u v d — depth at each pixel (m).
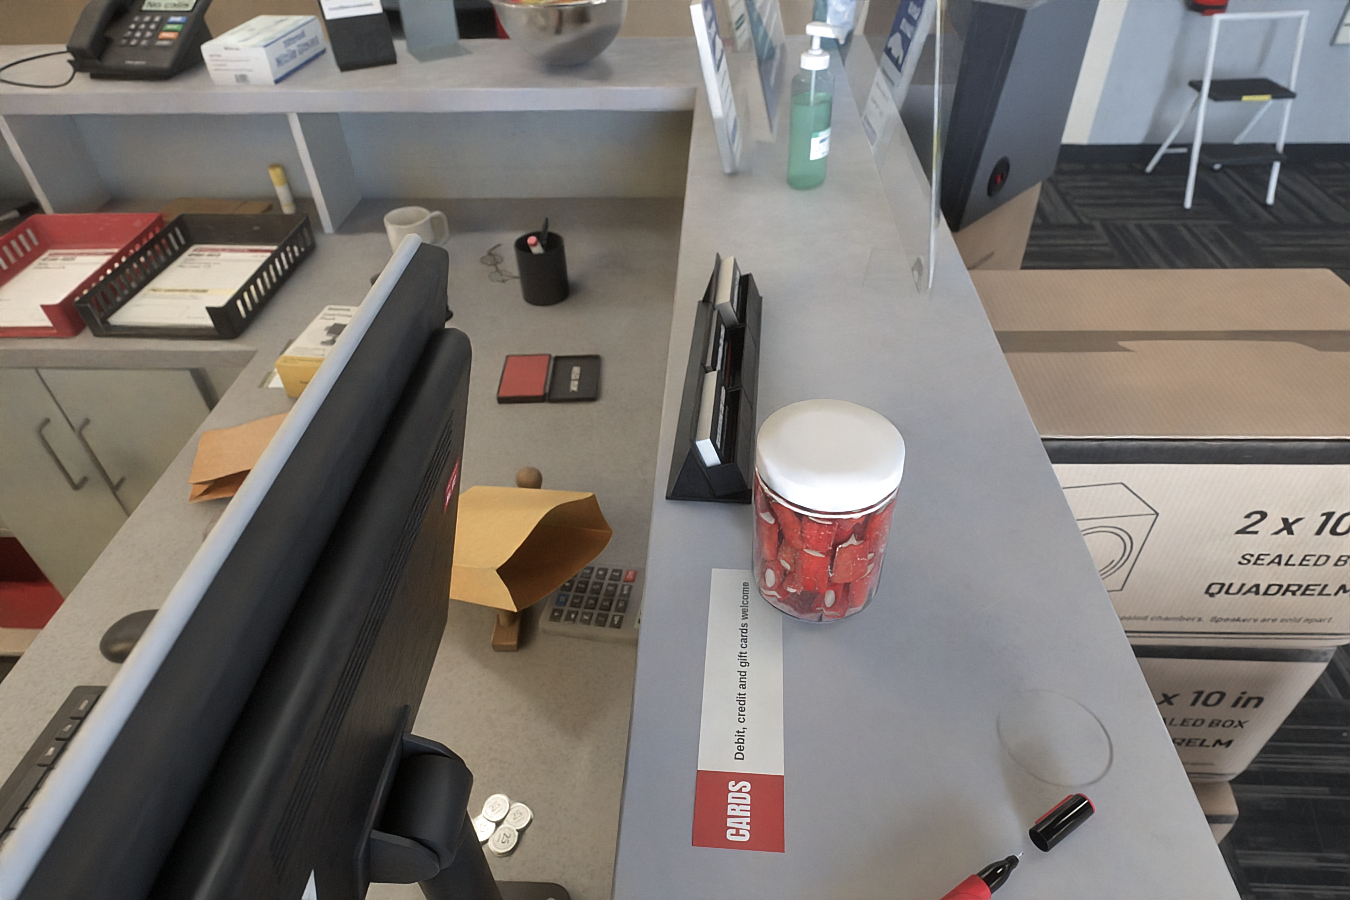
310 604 0.309
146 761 0.225
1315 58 3.883
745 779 0.482
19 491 1.598
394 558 0.364
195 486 1.087
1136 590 1.053
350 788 0.377
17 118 1.587
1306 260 3.432
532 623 0.921
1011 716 0.509
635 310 1.422
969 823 0.460
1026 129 1.671
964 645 0.549
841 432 0.526
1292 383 0.956
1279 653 1.128
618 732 0.818
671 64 1.544
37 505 1.621
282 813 0.270
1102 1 3.783
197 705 0.241
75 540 1.682
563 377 1.272
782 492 0.503
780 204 1.072
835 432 0.526
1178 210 3.812
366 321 0.383
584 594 0.933
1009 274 1.164
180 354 1.369
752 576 0.598
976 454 0.694
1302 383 0.955
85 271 1.563
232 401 1.249
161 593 0.967
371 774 0.426
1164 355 1.005
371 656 0.360
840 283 0.915
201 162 1.771
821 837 0.456
